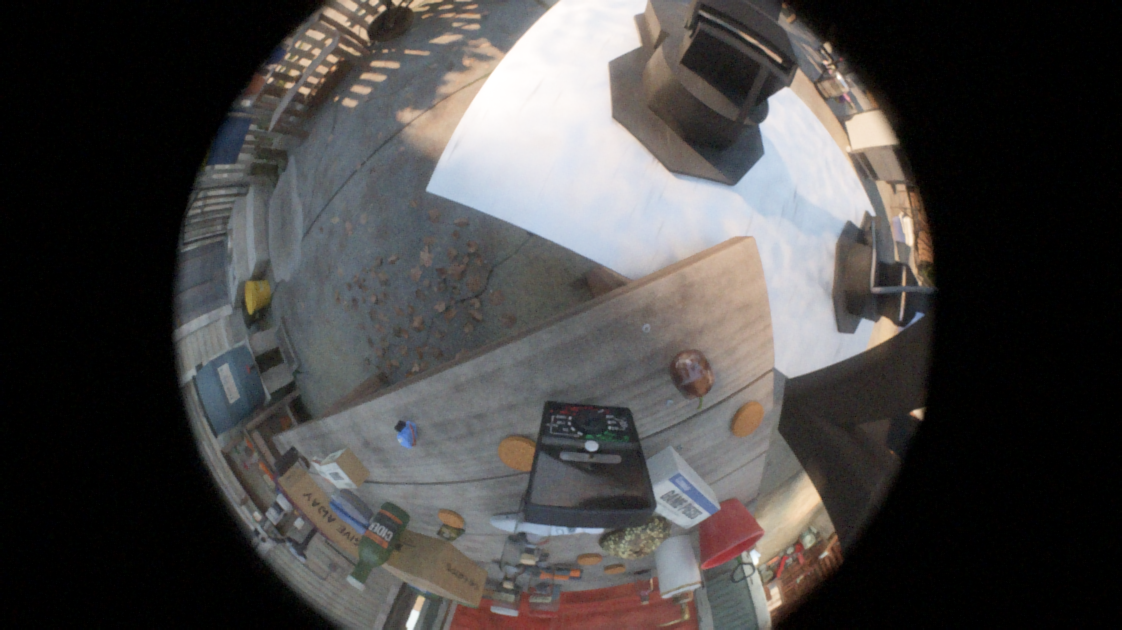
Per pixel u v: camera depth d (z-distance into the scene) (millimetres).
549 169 238
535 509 113
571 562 319
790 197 211
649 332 205
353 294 1096
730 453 232
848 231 191
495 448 246
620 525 114
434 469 268
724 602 510
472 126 229
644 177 232
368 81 777
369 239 1019
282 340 1224
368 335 1142
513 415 233
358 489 331
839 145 577
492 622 971
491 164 240
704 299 195
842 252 203
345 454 274
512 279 1016
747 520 193
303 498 313
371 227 1005
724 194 226
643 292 198
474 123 228
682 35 112
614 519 112
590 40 186
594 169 235
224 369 517
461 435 246
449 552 315
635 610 896
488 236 983
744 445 228
